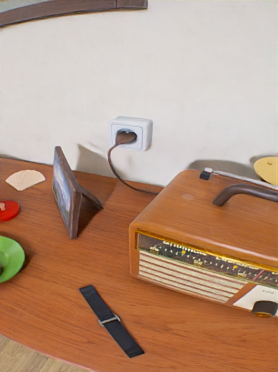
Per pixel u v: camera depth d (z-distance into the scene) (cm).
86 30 37.1
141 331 30.6
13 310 32.1
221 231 24.6
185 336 29.7
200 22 30.9
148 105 46.7
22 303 33.4
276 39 28.9
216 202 27.5
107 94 47.4
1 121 62.1
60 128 57.9
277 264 21.7
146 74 41.8
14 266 38.2
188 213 26.8
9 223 48.0
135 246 28.8
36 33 39.5
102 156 60.5
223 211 27.0
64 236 45.9
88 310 33.4
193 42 34.3
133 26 34.6
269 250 22.3
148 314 33.1
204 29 31.7
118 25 35.0
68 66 44.5
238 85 38.0
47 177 61.6
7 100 55.8
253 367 24.0
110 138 51.1
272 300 26.6
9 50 44.1
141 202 54.3
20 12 33.6
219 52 34.4
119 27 35.3
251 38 30.4
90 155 61.4
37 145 64.7
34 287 36.2
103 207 52.8
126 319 32.3
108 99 48.3
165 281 33.7
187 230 24.7
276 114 39.4
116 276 39.0
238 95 39.4
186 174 33.1
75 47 40.6
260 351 26.3
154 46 36.9
